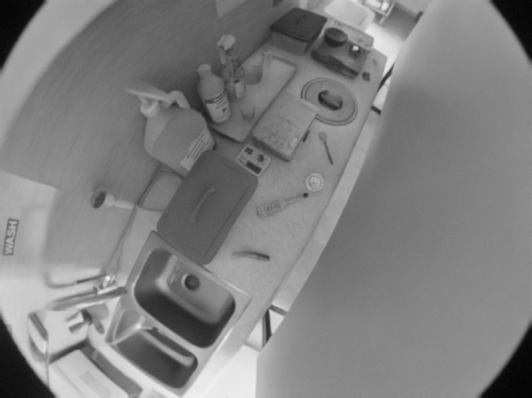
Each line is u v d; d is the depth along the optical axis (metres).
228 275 0.587
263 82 0.724
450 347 0.101
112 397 0.307
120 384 0.396
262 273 0.592
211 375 0.505
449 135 0.267
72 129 0.261
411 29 2.207
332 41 0.642
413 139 0.414
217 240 0.501
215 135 0.676
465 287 0.129
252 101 0.704
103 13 0.171
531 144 0.081
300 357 0.361
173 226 0.500
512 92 0.108
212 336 0.603
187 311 0.707
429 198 0.273
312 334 0.392
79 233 0.385
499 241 0.108
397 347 0.169
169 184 0.638
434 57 0.397
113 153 0.410
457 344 0.096
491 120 0.157
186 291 0.741
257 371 0.499
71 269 0.377
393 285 0.257
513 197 0.103
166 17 0.301
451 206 0.211
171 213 0.507
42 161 0.215
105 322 0.519
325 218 1.515
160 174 0.633
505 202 0.114
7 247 0.152
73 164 0.300
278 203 0.620
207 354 0.523
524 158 0.092
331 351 0.286
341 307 0.362
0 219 0.133
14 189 0.161
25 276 0.203
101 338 0.499
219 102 0.554
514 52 0.084
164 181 0.639
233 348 0.535
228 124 0.682
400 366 0.142
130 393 0.386
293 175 0.655
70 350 0.378
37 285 0.244
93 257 0.471
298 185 0.649
